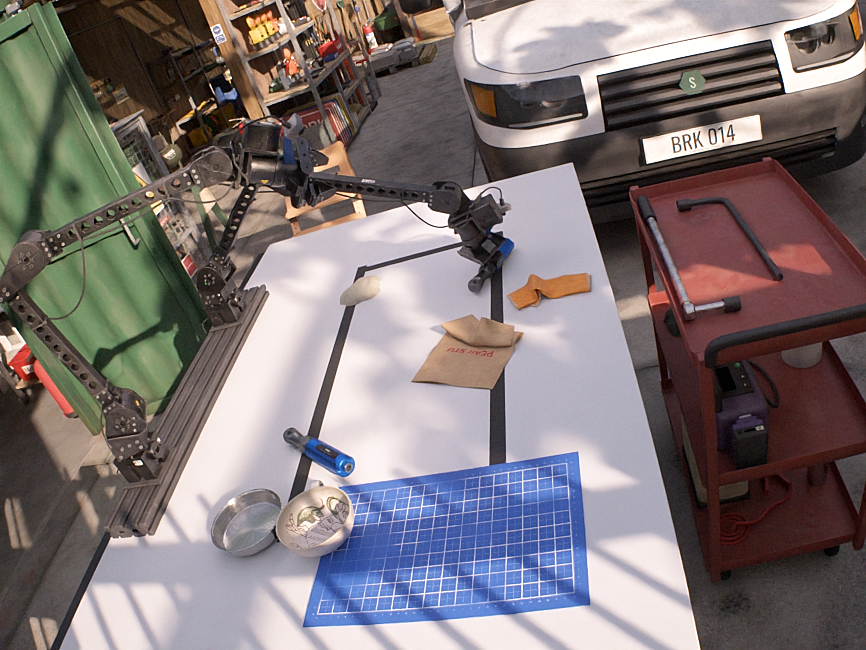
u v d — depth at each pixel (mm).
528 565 946
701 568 1749
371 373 1495
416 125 6372
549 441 1147
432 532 1057
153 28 8501
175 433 1475
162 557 1197
